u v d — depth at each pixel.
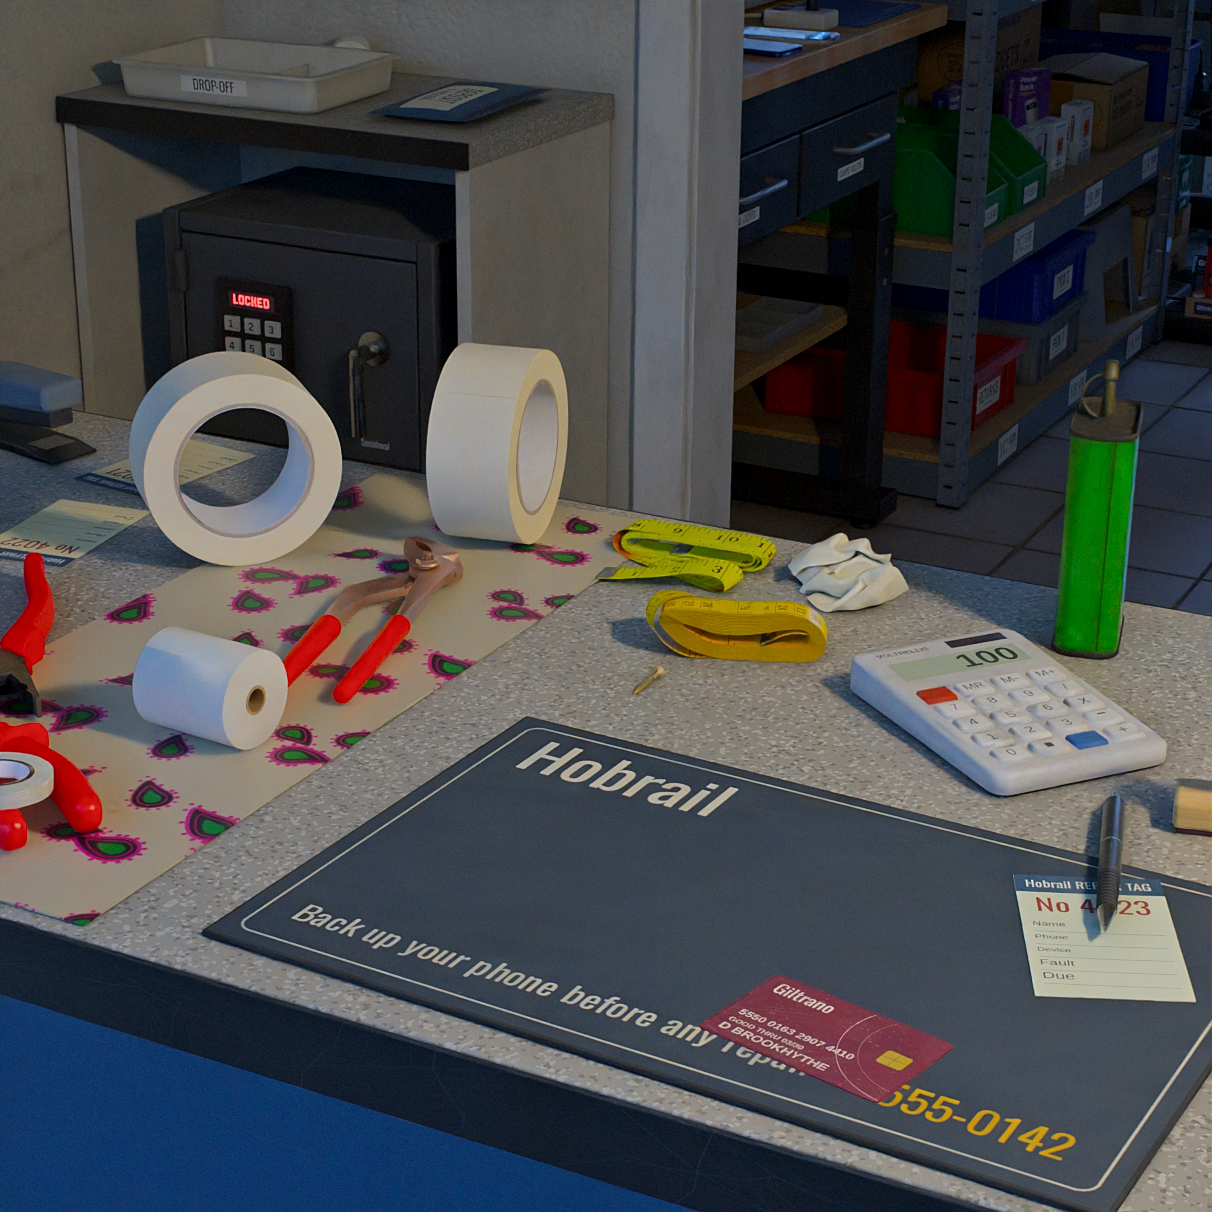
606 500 3.219
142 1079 1.125
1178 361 5.217
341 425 2.994
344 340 2.950
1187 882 1.107
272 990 1.021
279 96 2.874
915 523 4.281
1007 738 1.214
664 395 3.109
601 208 3.052
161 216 3.168
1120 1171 0.902
